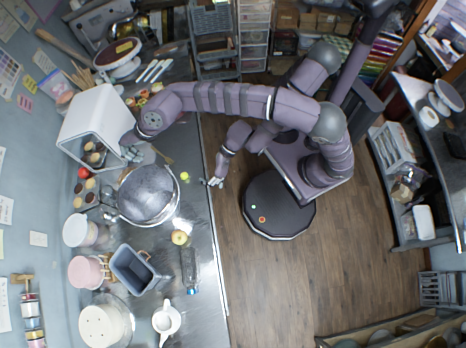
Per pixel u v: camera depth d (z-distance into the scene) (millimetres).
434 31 624
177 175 924
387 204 1755
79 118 603
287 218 1561
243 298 1832
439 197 1159
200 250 918
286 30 1229
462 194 864
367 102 490
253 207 1572
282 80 520
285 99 307
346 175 629
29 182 683
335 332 1789
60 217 925
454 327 1165
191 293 866
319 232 1797
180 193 923
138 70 943
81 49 816
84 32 630
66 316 910
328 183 735
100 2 487
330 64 330
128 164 938
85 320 834
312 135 368
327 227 1793
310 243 1802
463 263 1214
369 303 1771
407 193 1388
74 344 927
